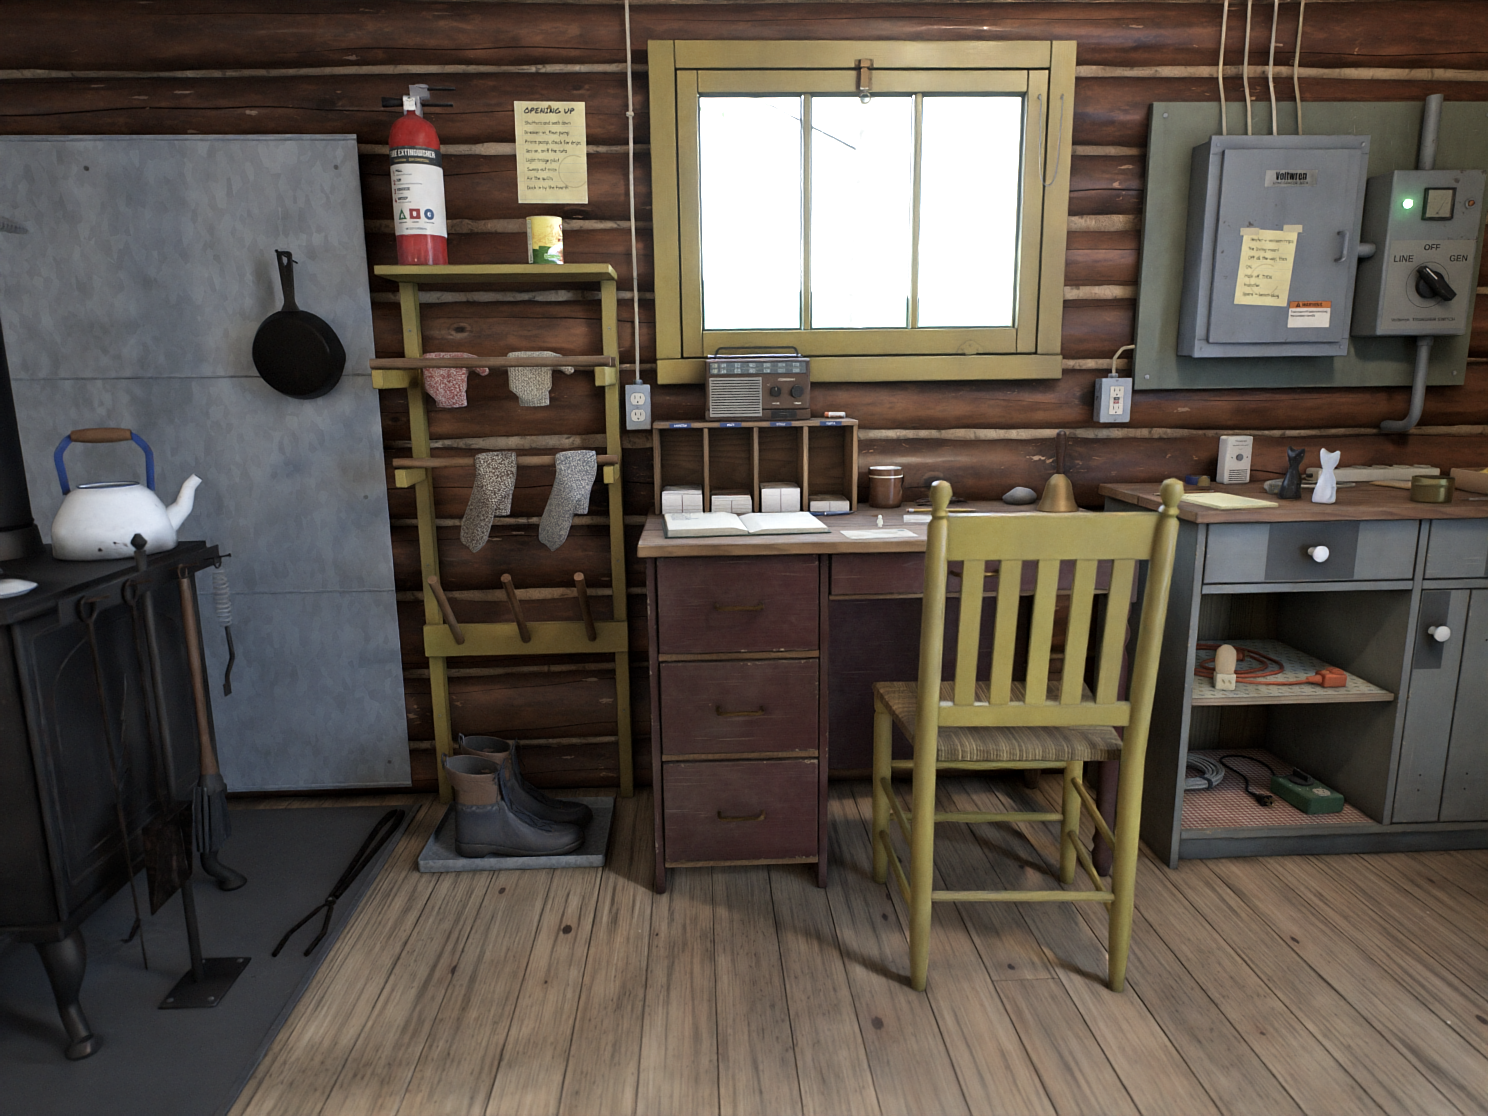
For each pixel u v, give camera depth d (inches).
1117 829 64.02
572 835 85.79
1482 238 90.52
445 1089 57.87
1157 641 59.44
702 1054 60.55
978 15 85.94
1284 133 87.87
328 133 86.14
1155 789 84.26
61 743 59.85
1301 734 92.89
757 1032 62.50
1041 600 59.24
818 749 77.38
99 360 86.60
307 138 83.51
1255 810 85.07
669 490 87.66
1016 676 96.69
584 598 86.08
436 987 67.51
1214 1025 62.60
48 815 58.18
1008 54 85.46
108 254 84.86
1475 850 84.57
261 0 84.15
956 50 85.21
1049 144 87.11
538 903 78.04
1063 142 87.12
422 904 78.12
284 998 66.16
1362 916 74.71
